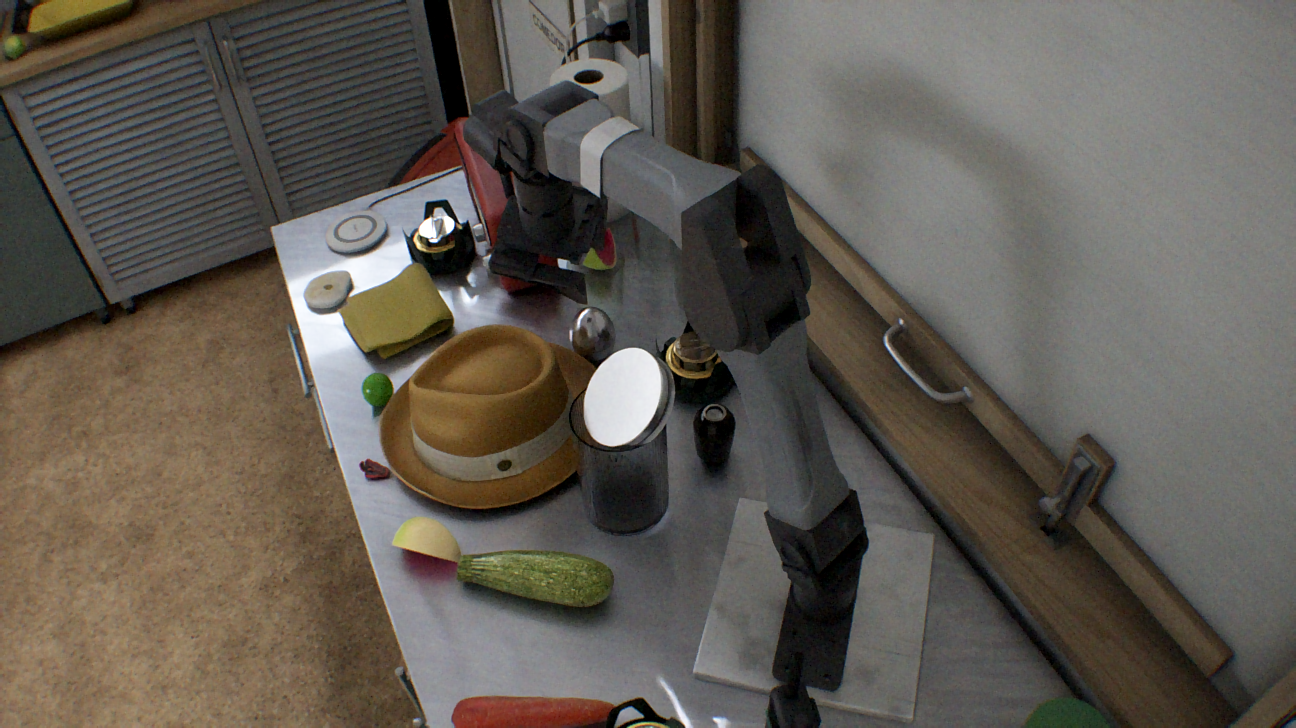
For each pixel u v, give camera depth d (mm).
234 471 2282
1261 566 739
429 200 1506
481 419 1053
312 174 2659
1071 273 856
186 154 2438
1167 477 821
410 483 1090
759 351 751
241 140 2485
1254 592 755
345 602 2017
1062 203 834
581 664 946
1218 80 626
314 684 1881
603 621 979
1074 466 899
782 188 736
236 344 2601
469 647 963
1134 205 751
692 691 921
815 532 845
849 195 1181
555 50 2149
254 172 2567
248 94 2407
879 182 1107
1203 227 690
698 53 1285
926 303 1107
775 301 752
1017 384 995
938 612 967
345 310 1308
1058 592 929
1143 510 866
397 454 1139
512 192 1238
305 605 2013
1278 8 556
